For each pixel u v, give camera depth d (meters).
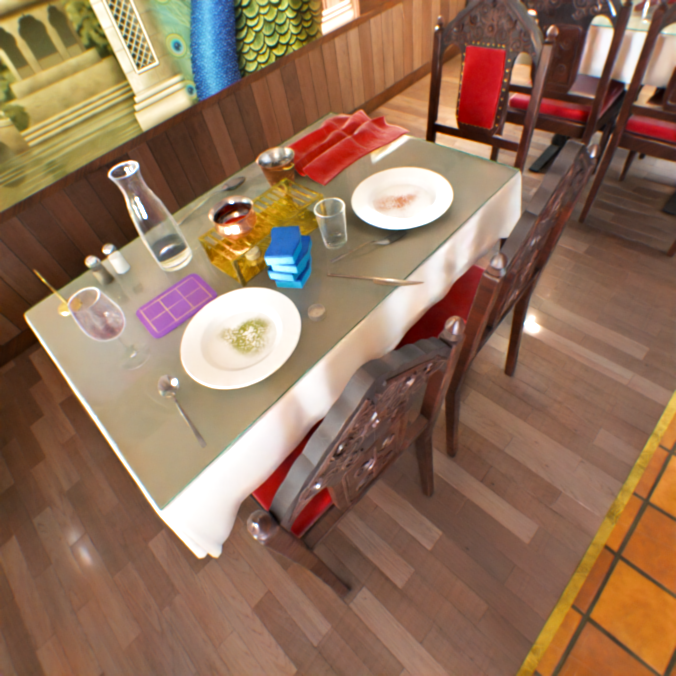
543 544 1.229
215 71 2.088
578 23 1.502
